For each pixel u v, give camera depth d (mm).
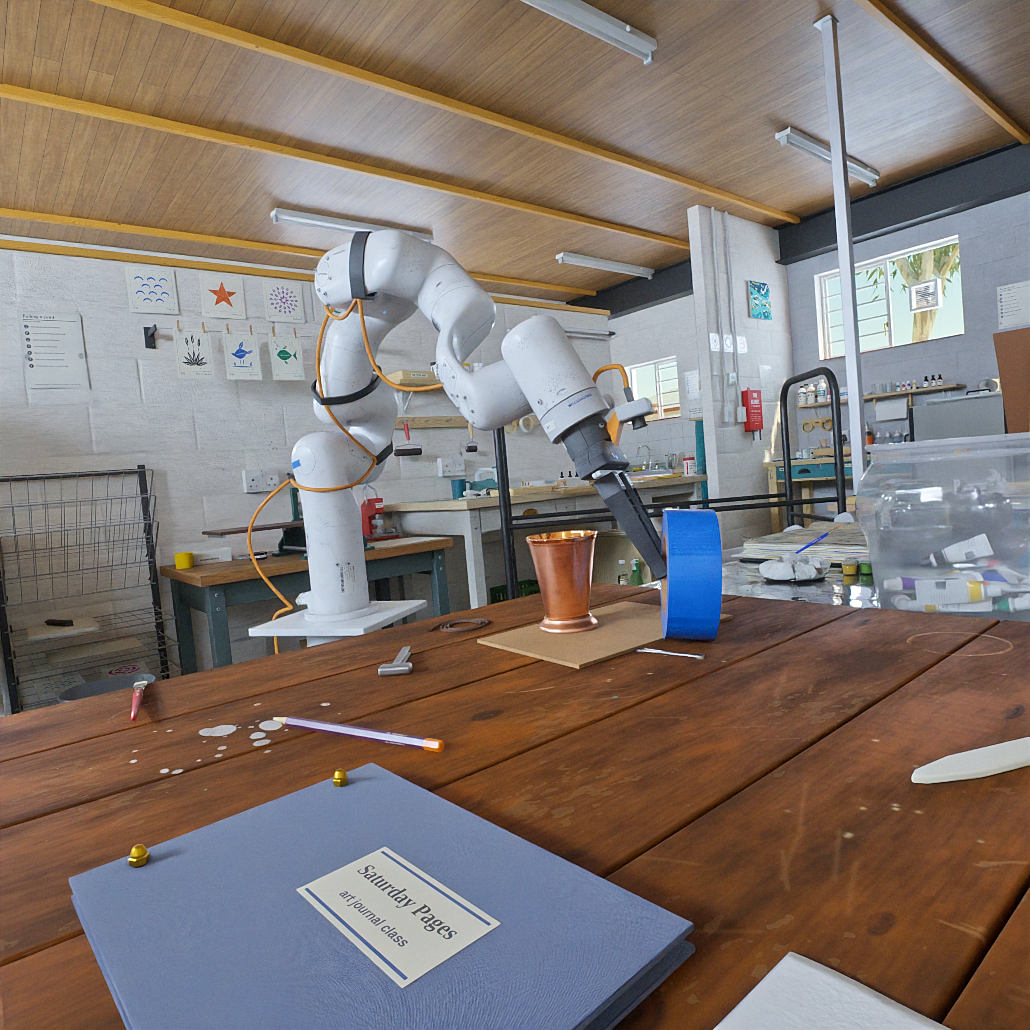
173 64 2920
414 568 2934
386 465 3542
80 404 2684
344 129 3604
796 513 2781
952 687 494
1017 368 2533
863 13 2966
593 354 4517
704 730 458
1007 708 446
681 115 3759
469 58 3081
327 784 397
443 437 3763
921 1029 205
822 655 601
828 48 2998
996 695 470
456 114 3555
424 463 3686
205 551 2768
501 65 3156
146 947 260
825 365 5741
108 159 3670
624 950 238
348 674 674
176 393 2907
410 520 3411
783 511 5810
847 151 4380
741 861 305
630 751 435
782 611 781
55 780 463
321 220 4711
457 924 260
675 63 3253
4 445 2525
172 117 3329
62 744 535
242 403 3086
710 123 3875
